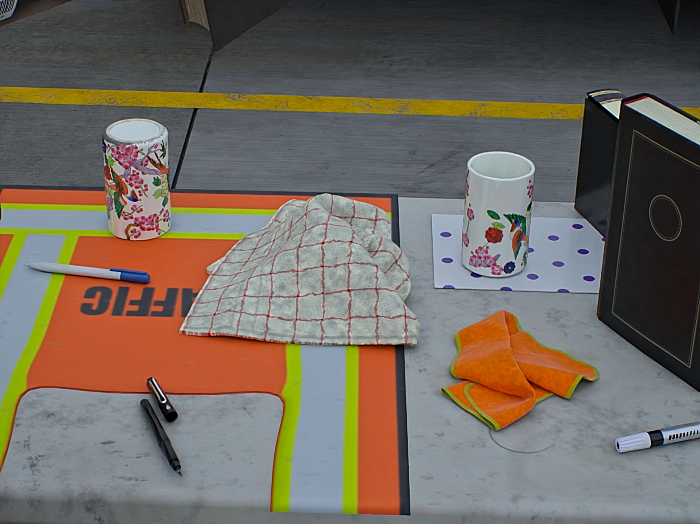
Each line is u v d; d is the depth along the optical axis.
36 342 1.549
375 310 1.552
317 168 3.639
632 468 1.387
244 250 1.703
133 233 1.735
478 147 3.760
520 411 1.440
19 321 1.583
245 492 1.347
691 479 1.374
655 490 1.359
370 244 1.629
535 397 1.449
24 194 1.836
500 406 1.459
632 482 1.369
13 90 4.014
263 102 3.976
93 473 1.365
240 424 1.435
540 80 4.144
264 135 3.798
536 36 4.435
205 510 1.347
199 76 4.123
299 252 1.603
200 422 1.437
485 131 3.844
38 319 1.587
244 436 1.419
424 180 3.594
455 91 4.066
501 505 1.340
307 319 1.568
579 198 1.816
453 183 3.583
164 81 4.088
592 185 1.779
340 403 1.464
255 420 1.441
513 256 1.670
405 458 1.390
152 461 1.383
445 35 4.428
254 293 1.593
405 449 1.402
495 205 1.637
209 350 1.542
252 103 3.969
